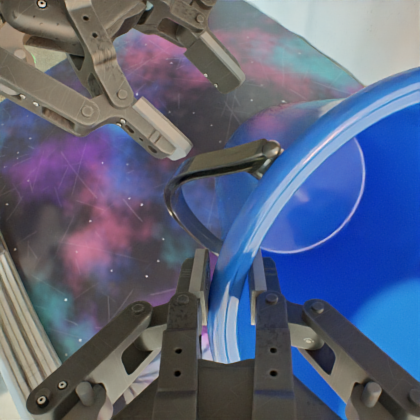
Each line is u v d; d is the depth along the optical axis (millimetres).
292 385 85
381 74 769
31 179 827
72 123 138
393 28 650
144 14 166
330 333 108
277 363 92
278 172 126
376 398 85
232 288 145
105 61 132
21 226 778
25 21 116
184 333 105
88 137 859
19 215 790
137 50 971
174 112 862
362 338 104
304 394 88
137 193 782
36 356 646
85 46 126
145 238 738
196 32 164
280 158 128
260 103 850
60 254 741
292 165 124
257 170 135
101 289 703
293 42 929
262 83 875
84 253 737
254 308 138
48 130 884
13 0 112
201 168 170
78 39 130
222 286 142
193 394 82
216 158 164
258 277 141
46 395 86
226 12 1006
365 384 93
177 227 742
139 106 144
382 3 632
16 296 686
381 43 706
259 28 963
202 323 144
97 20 126
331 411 83
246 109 846
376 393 85
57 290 709
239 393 90
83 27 123
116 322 117
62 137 869
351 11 721
